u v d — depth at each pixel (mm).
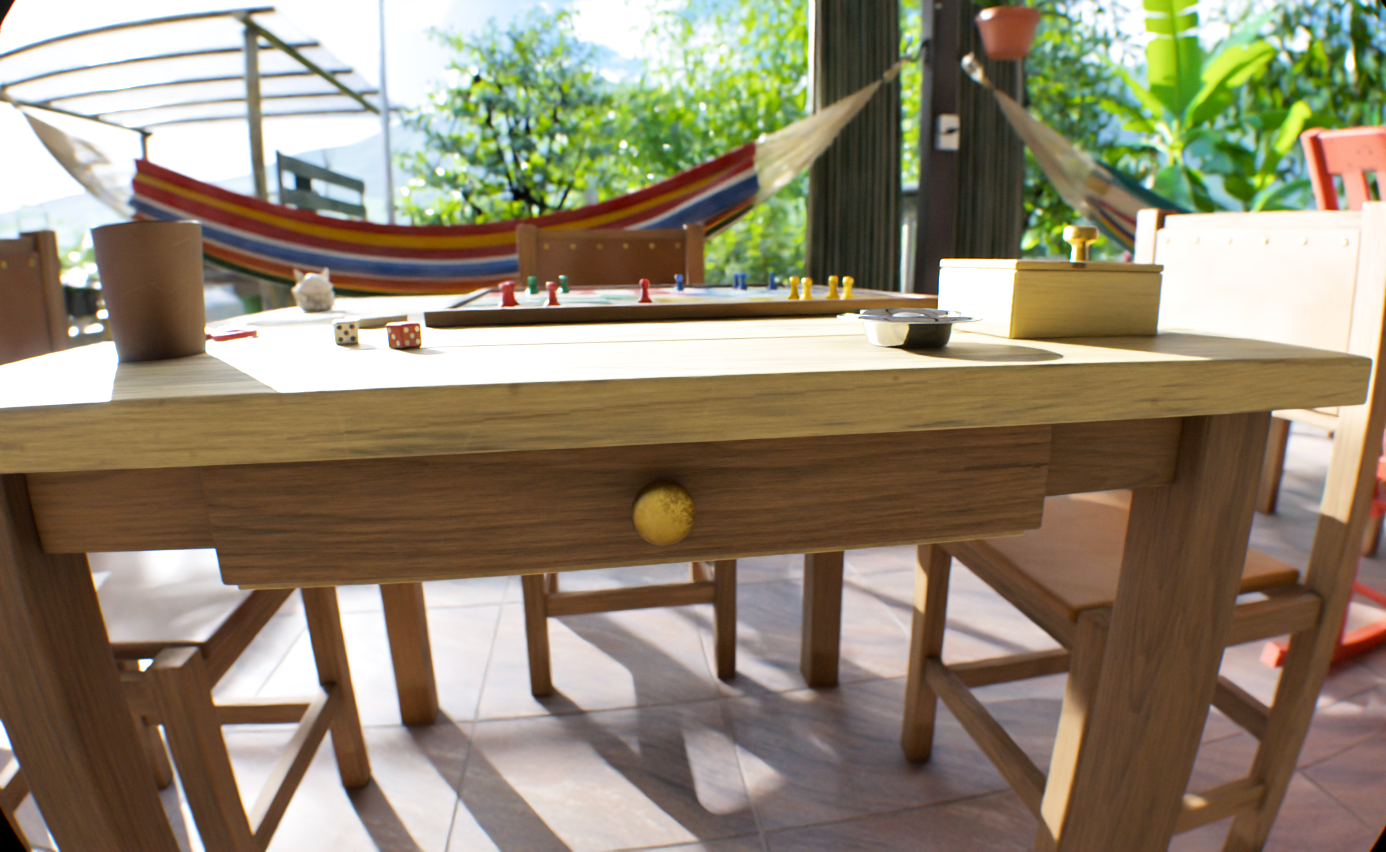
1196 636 446
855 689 1292
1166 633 445
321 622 957
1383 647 1273
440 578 373
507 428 300
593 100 4803
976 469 387
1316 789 922
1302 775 962
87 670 361
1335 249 678
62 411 267
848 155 2558
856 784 1046
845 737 1157
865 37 2474
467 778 1061
